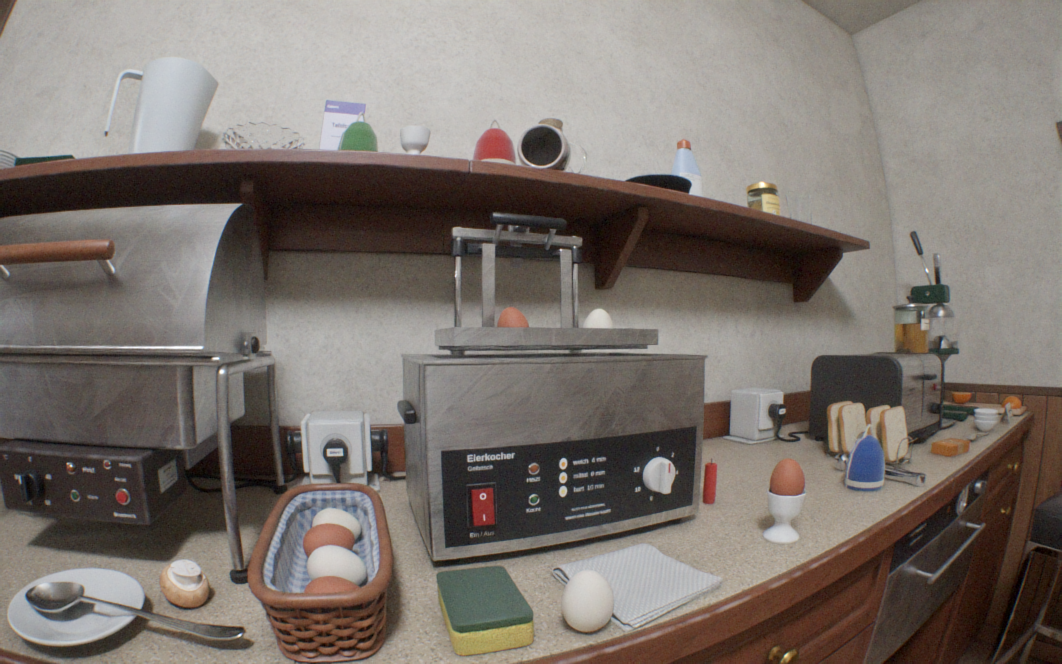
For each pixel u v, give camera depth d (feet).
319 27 2.568
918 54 4.073
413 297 2.826
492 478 1.538
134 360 1.137
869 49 4.786
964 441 2.280
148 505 1.116
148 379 1.209
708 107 3.745
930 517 1.871
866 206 4.717
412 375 1.780
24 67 1.674
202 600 1.008
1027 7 2.388
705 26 3.810
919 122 4.320
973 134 3.619
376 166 2.048
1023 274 3.249
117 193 1.857
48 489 0.951
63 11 1.753
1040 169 2.865
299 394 2.566
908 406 2.602
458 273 2.220
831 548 1.425
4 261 0.811
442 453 1.479
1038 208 2.974
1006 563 3.089
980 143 3.554
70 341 0.979
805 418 4.043
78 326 0.993
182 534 1.454
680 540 1.691
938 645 2.399
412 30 2.807
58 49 1.792
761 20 4.166
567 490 1.637
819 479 2.259
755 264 3.802
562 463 1.629
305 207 2.534
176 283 1.150
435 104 2.875
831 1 4.408
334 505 1.640
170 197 2.087
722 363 3.704
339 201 2.546
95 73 1.958
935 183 4.260
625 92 3.418
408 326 2.813
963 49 3.429
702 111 3.714
